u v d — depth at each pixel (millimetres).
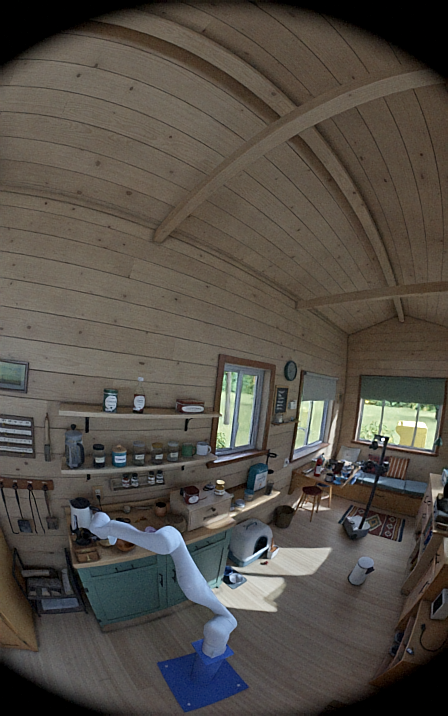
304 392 2568
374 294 1693
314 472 2379
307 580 1244
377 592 823
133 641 540
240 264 1870
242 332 1908
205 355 1664
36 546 775
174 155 842
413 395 2589
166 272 1437
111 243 1172
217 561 1191
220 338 1753
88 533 747
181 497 1248
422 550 829
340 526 2066
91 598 600
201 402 1417
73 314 1068
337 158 750
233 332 1841
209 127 685
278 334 2248
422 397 2450
